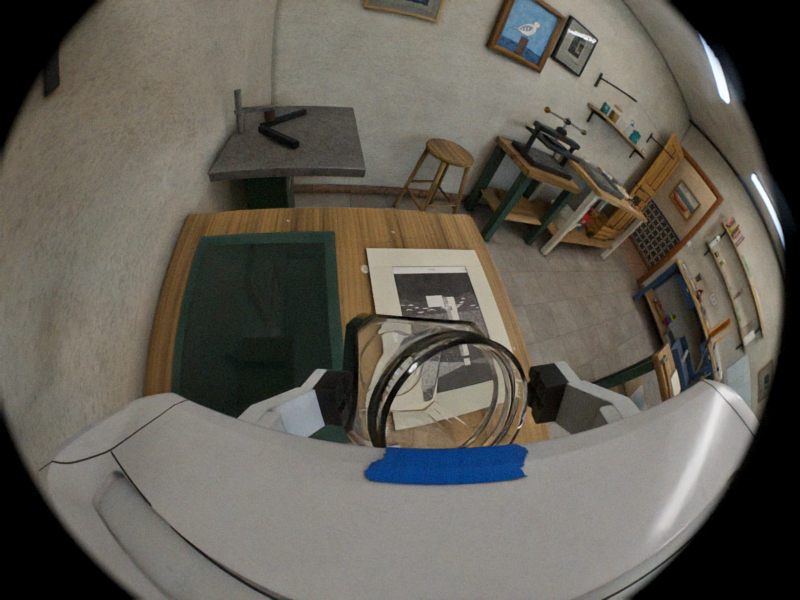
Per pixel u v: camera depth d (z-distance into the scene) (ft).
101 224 0.620
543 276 6.334
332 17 2.607
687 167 5.176
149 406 0.165
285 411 0.244
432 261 1.708
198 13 0.662
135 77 0.504
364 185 6.324
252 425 0.173
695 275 4.646
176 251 1.361
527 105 4.464
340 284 1.495
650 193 6.363
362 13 2.616
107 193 0.626
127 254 0.857
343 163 2.077
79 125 0.284
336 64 3.503
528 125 4.983
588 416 0.177
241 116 2.007
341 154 2.159
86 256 0.532
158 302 1.152
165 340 1.057
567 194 5.151
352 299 1.458
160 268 1.212
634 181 6.581
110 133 0.517
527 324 5.302
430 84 4.096
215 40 1.118
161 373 0.957
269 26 2.271
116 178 0.671
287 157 2.003
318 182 5.985
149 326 1.053
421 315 1.474
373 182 6.290
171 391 0.922
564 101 4.190
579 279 6.750
